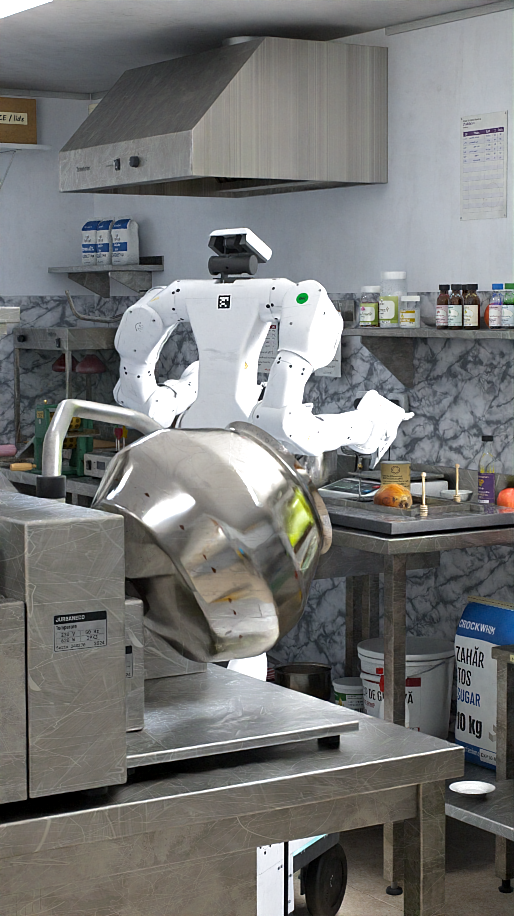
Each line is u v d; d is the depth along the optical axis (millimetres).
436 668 5093
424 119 5325
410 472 5291
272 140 5263
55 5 5033
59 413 2696
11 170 6986
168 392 4511
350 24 5397
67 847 2055
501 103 5024
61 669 2049
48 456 2557
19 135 6735
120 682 2091
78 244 7160
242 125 5206
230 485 2299
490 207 5081
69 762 2063
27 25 5391
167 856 2127
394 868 4469
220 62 5354
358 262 5648
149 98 5590
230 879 2232
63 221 7118
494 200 5065
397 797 2303
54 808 2047
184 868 2196
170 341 6698
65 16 5226
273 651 6185
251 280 4196
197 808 2117
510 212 5013
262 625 2333
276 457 2393
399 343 5380
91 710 2073
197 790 2121
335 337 4146
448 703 5161
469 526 4539
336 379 5780
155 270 6696
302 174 5327
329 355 4113
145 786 2139
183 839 2137
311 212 5859
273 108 5257
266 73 5237
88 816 2041
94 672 2072
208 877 2215
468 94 5145
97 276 7066
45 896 2098
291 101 5289
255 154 5236
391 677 4430
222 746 2242
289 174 5303
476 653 4853
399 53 5414
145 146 5361
